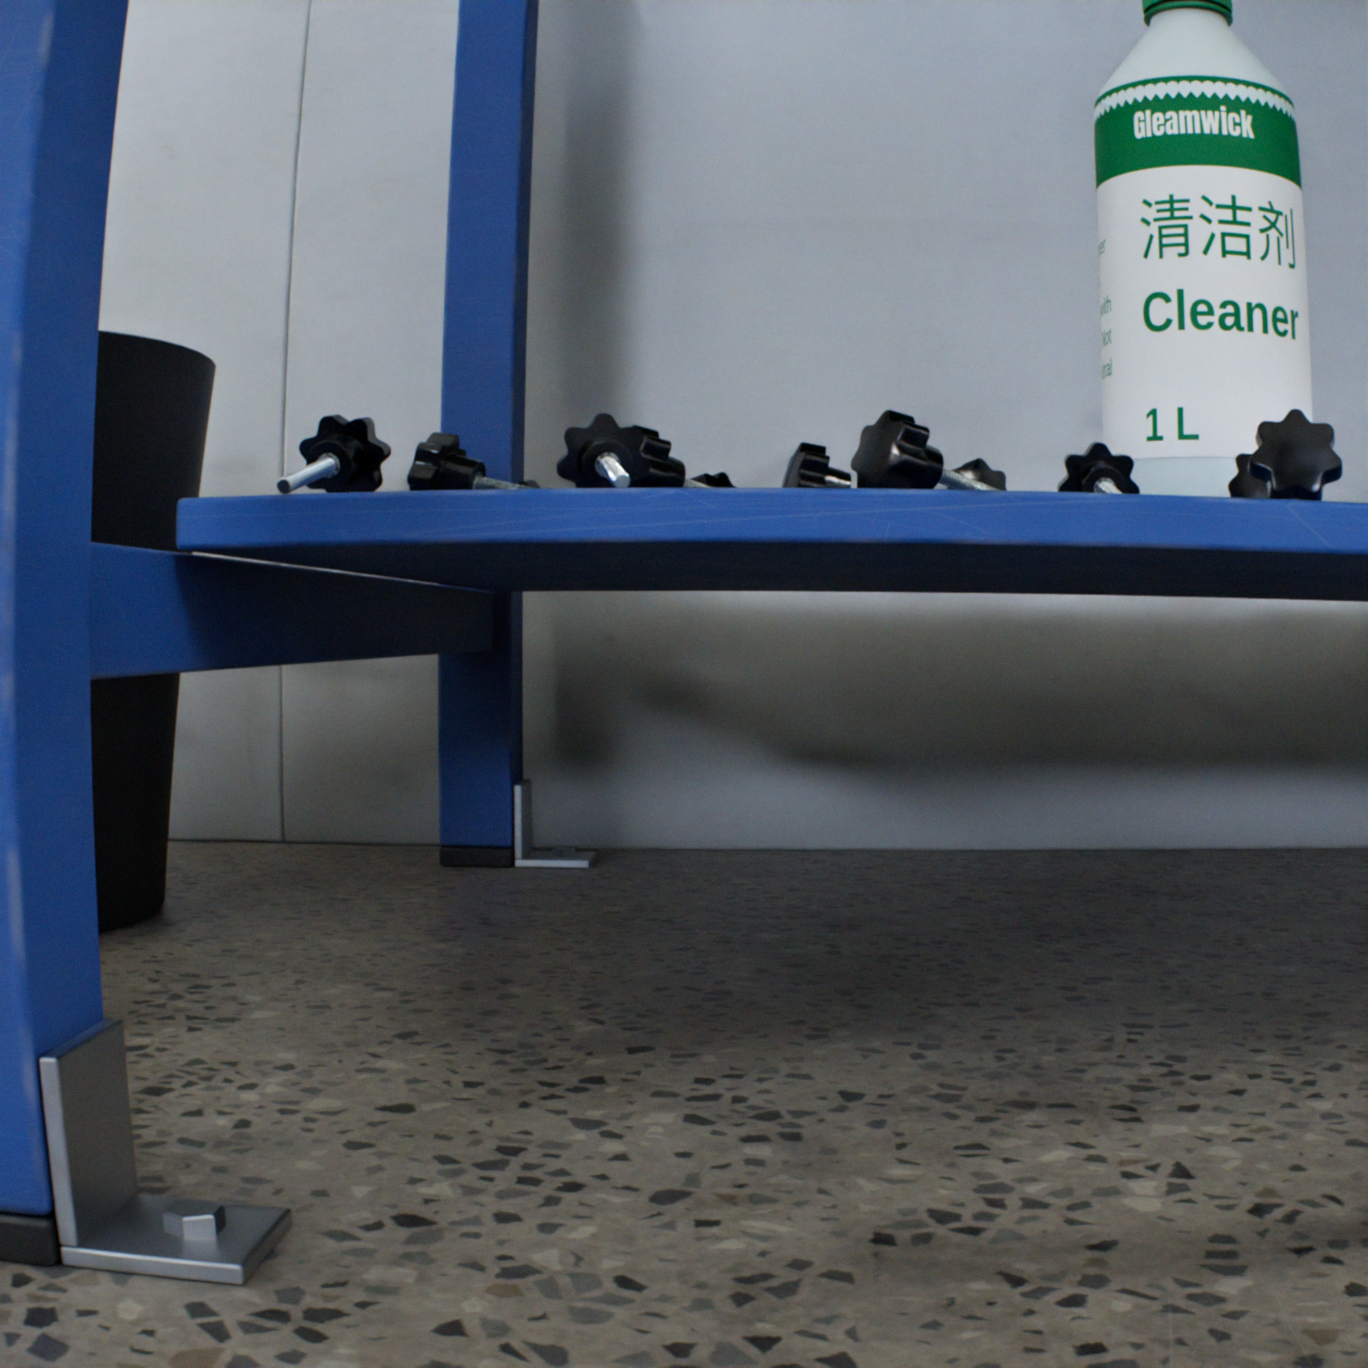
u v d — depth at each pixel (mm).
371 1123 455
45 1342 288
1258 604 1050
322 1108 468
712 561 554
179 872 928
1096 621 1052
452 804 973
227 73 1037
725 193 1038
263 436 1053
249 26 1034
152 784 760
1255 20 1023
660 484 513
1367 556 438
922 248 1039
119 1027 363
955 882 928
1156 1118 463
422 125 1038
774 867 988
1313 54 1024
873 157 1035
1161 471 599
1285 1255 349
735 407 1047
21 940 323
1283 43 1024
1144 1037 562
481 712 970
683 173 1038
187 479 760
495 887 900
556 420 1050
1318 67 1025
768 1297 336
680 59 1032
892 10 1028
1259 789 1058
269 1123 450
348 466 470
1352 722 1054
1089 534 434
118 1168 356
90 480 357
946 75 1030
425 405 1050
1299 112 1027
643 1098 490
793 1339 314
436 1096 486
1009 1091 497
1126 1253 357
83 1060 340
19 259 313
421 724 1064
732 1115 473
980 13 1027
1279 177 588
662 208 1040
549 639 1059
